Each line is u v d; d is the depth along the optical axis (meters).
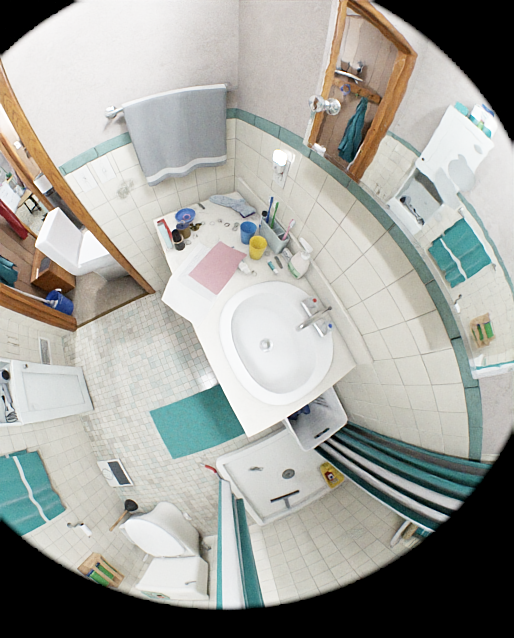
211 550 0.415
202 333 0.606
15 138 0.759
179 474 0.919
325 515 0.498
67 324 1.285
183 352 1.346
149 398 1.189
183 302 0.652
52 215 0.900
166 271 1.382
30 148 0.269
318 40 0.116
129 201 0.729
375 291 0.397
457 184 0.072
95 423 1.055
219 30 0.199
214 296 0.660
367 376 0.509
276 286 0.660
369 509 0.337
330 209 0.441
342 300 0.548
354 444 0.496
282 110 0.373
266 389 0.535
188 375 1.273
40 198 1.532
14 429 0.401
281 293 0.649
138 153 0.507
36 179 1.098
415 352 0.294
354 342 0.520
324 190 0.425
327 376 0.530
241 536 0.357
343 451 0.505
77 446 0.816
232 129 0.623
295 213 0.602
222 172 0.828
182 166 0.628
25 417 0.444
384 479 0.238
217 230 0.788
